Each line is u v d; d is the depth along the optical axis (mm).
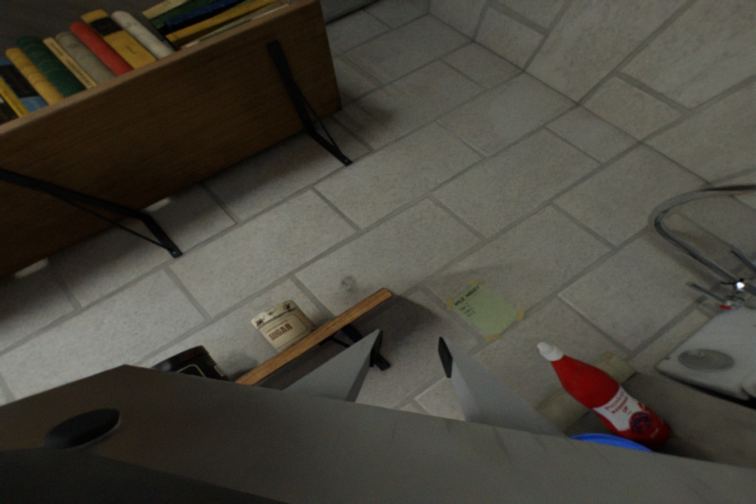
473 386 75
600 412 343
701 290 458
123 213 526
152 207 583
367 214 572
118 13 415
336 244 555
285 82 468
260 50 401
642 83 535
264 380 478
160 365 356
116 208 505
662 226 479
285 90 488
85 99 335
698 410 340
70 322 513
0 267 483
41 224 453
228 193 591
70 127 352
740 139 496
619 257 538
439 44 721
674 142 573
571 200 578
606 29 512
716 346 438
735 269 529
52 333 507
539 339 494
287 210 579
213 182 600
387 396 469
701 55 452
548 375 475
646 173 596
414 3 761
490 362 483
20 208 409
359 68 700
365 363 92
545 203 577
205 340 500
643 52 500
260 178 602
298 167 609
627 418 336
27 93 367
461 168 603
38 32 601
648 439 327
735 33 410
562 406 431
